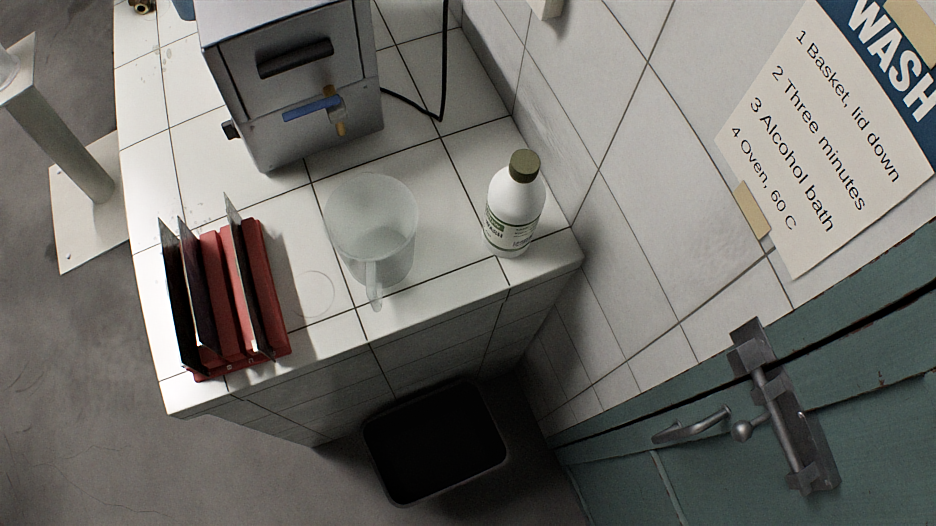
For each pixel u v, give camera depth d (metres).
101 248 1.662
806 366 0.431
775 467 0.535
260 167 0.813
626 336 0.780
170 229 0.809
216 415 0.825
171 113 0.883
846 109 0.297
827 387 0.408
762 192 0.411
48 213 1.711
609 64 0.566
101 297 1.617
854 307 0.347
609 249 0.739
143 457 1.454
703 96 0.442
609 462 1.111
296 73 0.673
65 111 1.868
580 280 0.878
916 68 0.230
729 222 0.472
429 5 0.979
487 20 0.837
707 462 0.693
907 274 0.288
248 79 0.644
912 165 0.259
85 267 1.649
